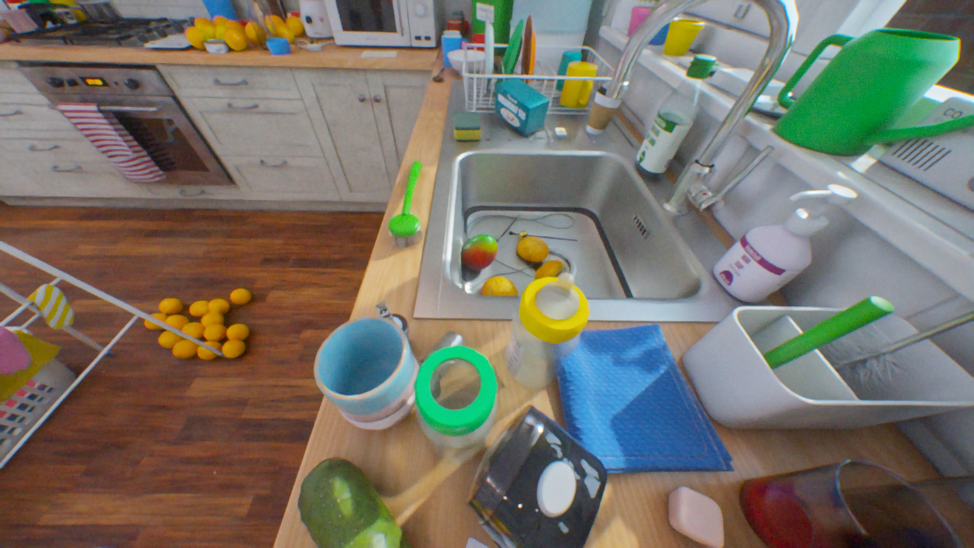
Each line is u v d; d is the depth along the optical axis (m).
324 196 1.791
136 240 1.723
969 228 0.272
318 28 1.402
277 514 0.914
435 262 0.441
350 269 1.605
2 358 0.721
